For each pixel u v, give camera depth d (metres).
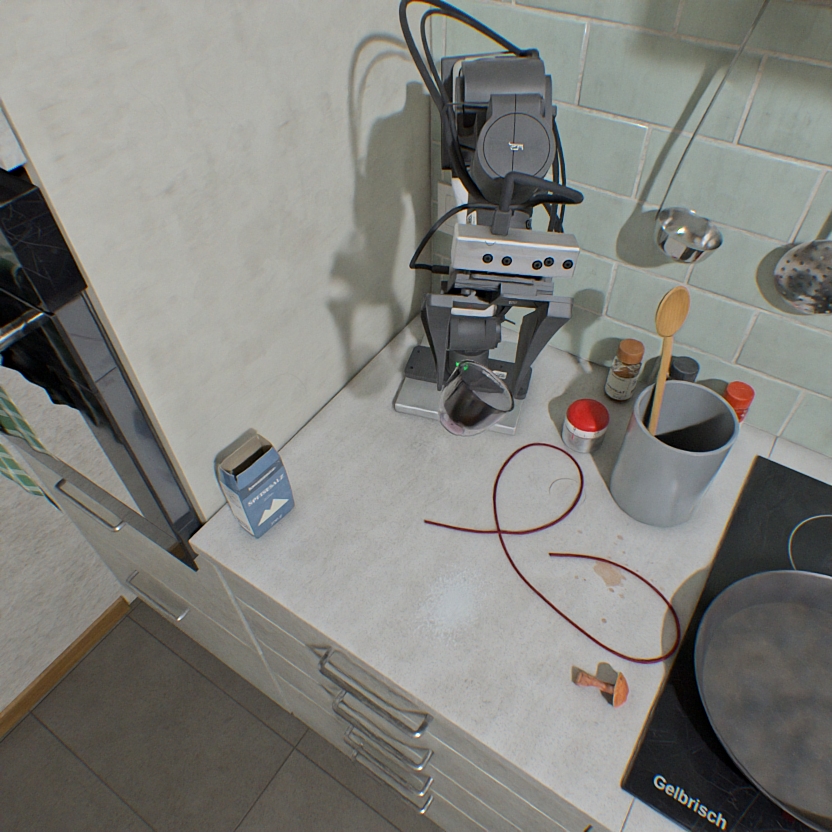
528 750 0.703
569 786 0.680
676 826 0.654
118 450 0.751
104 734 1.570
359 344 1.069
